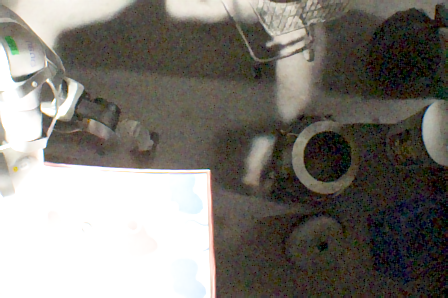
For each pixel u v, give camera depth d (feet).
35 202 1.572
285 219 3.674
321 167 4.033
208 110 4.599
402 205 3.520
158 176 1.686
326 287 3.032
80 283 1.303
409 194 3.614
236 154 4.228
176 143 4.347
